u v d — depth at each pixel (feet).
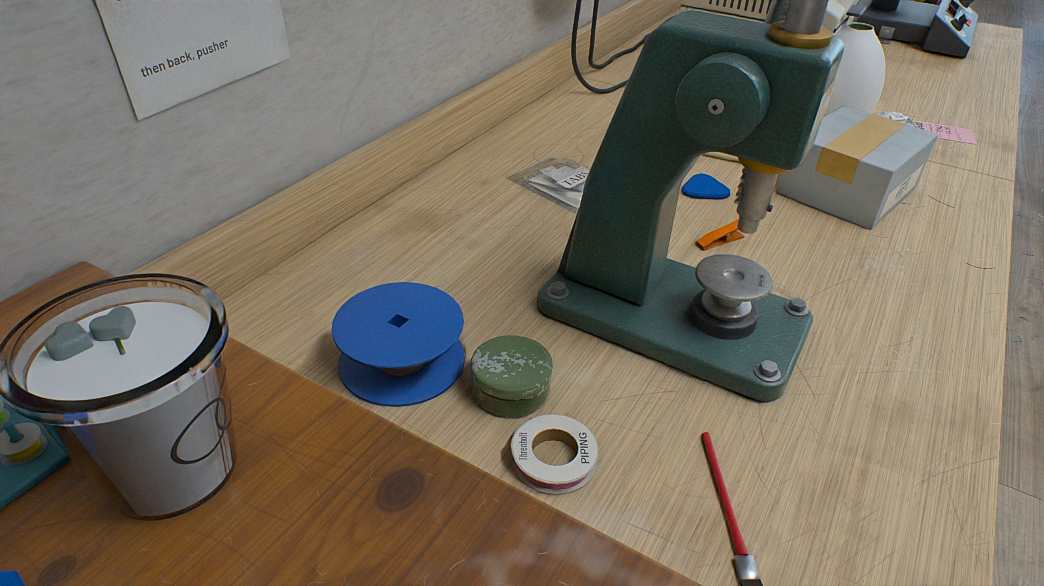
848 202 2.404
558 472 1.489
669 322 1.864
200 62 1.730
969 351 1.907
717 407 1.711
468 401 1.702
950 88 3.508
